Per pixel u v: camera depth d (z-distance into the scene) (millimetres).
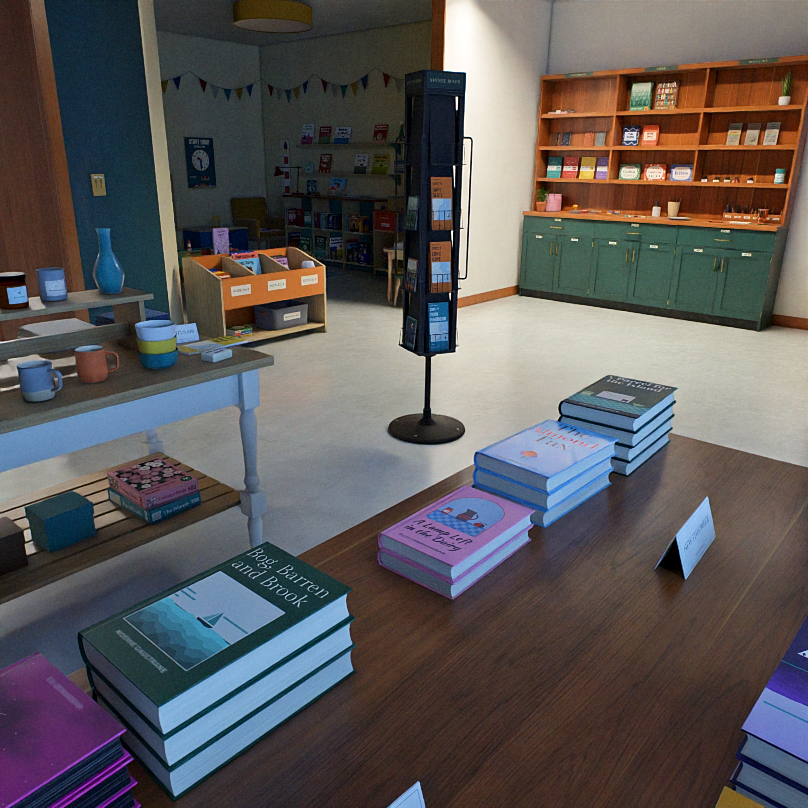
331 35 8699
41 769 543
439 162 3117
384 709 768
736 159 6023
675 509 1223
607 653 860
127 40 4051
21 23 3257
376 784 675
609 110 6636
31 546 2097
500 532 1032
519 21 6443
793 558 1074
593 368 4796
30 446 1772
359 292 7488
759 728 592
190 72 8927
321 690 788
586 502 1244
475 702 779
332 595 771
